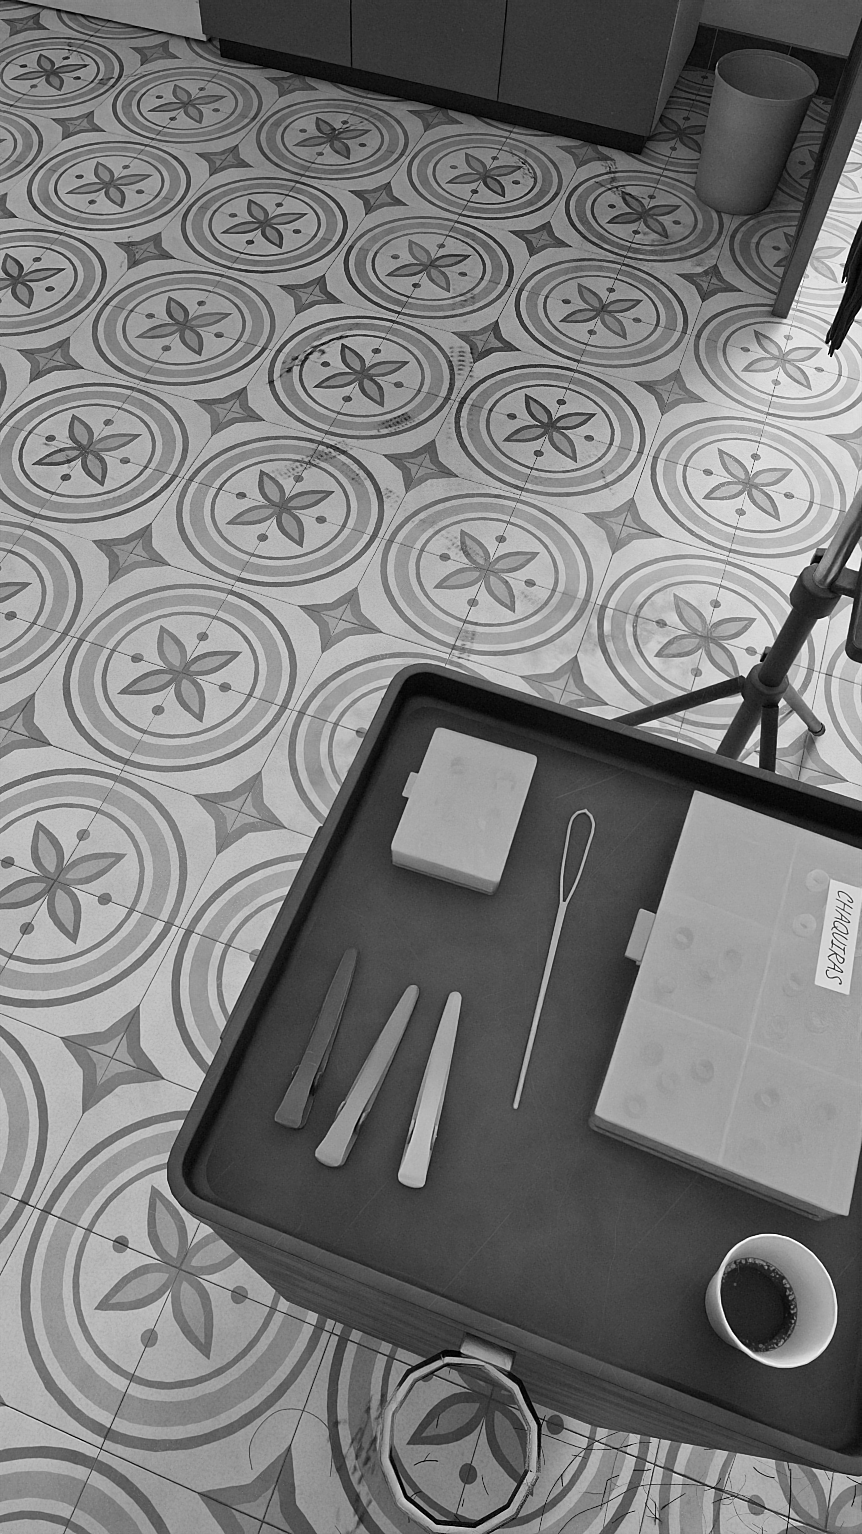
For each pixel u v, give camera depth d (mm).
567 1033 615
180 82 2697
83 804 1594
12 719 1666
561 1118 590
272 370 2124
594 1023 619
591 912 656
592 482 2000
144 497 1927
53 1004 1433
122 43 2792
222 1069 565
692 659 1791
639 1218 564
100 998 1440
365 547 1888
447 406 2092
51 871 1534
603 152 2610
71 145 2522
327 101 2678
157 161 2500
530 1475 534
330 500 1944
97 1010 1431
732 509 1981
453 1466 1178
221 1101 581
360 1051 604
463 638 1791
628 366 2182
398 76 2608
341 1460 1176
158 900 1519
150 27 2812
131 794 1607
